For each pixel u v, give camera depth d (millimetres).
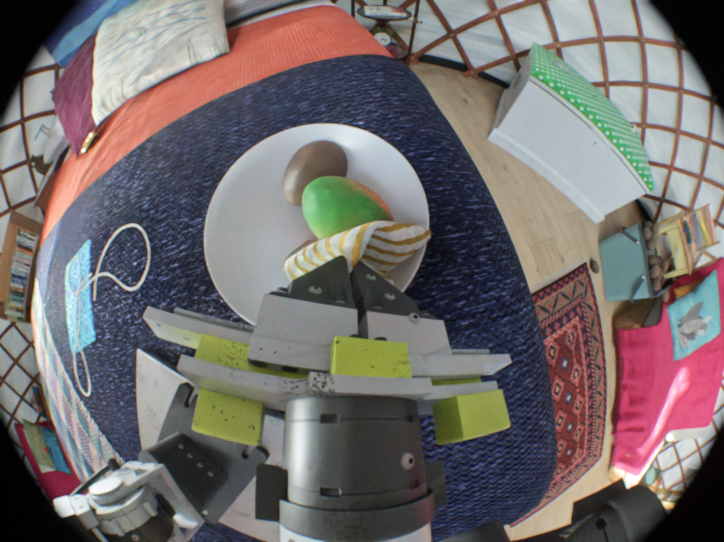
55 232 253
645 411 431
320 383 67
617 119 528
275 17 401
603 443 661
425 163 269
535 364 232
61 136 252
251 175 241
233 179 230
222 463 171
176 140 281
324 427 63
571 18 363
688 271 364
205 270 241
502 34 726
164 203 260
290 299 98
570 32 457
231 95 296
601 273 890
